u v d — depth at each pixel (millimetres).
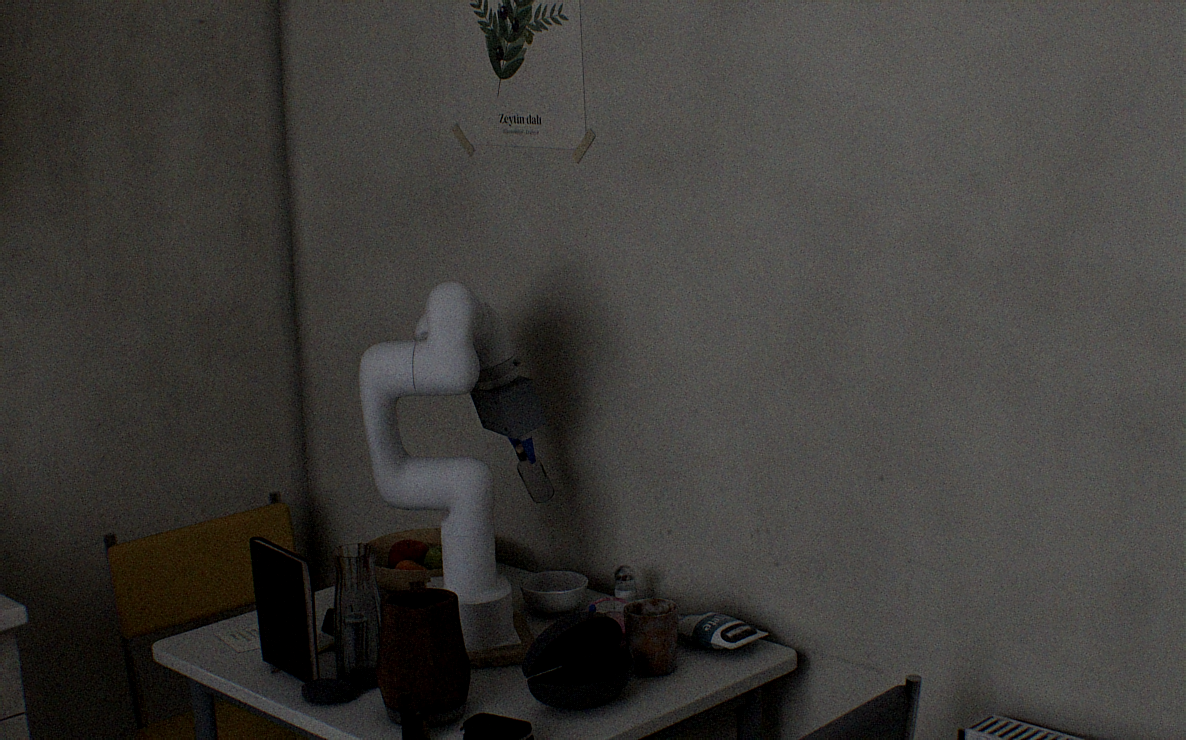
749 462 2956
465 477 2890
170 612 3388
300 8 3546
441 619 2654
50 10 3252
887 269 2703
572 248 3146
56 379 3365
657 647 2826
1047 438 2561
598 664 2789
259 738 3318
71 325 3372
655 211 3001
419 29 3318
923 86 2601
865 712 2518
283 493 3755
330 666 2922
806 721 2966
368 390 2816
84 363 3402
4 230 3251
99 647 3497
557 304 3195
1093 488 2521
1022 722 2631
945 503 2703
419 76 3340
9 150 3236
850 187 2723
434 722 2677
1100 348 2476
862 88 2675
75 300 3372
